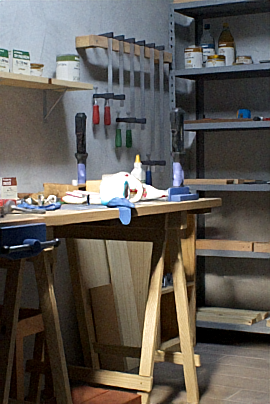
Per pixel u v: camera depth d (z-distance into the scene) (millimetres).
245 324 3997
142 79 3799
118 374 2825
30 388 3024
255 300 4301
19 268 2136
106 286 3603
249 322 3984
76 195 2756
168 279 3942
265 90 4220
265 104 4224
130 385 2793
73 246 3208
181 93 4380
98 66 3666
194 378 3086
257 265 4287
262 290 4278
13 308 2142
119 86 3823
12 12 3136
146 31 4037
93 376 2875
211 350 4008
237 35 4288
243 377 3486
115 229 2945
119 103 3825
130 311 3709
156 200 2875
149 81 4074
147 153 4065
